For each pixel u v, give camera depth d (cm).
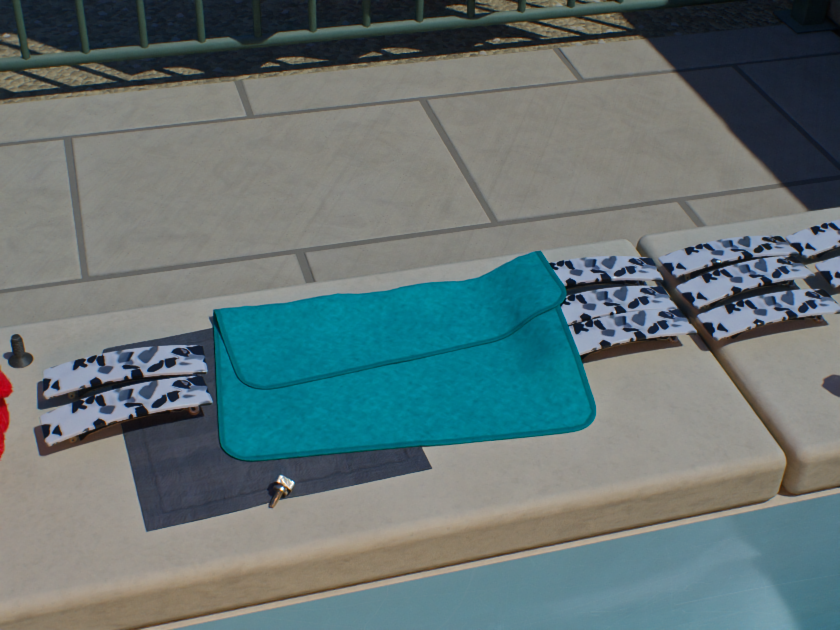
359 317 84.6
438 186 197.2
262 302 86.2
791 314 83.5
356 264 179.6
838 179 202.7
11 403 77.3
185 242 182.6
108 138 205.7
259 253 181.2
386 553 70.4
